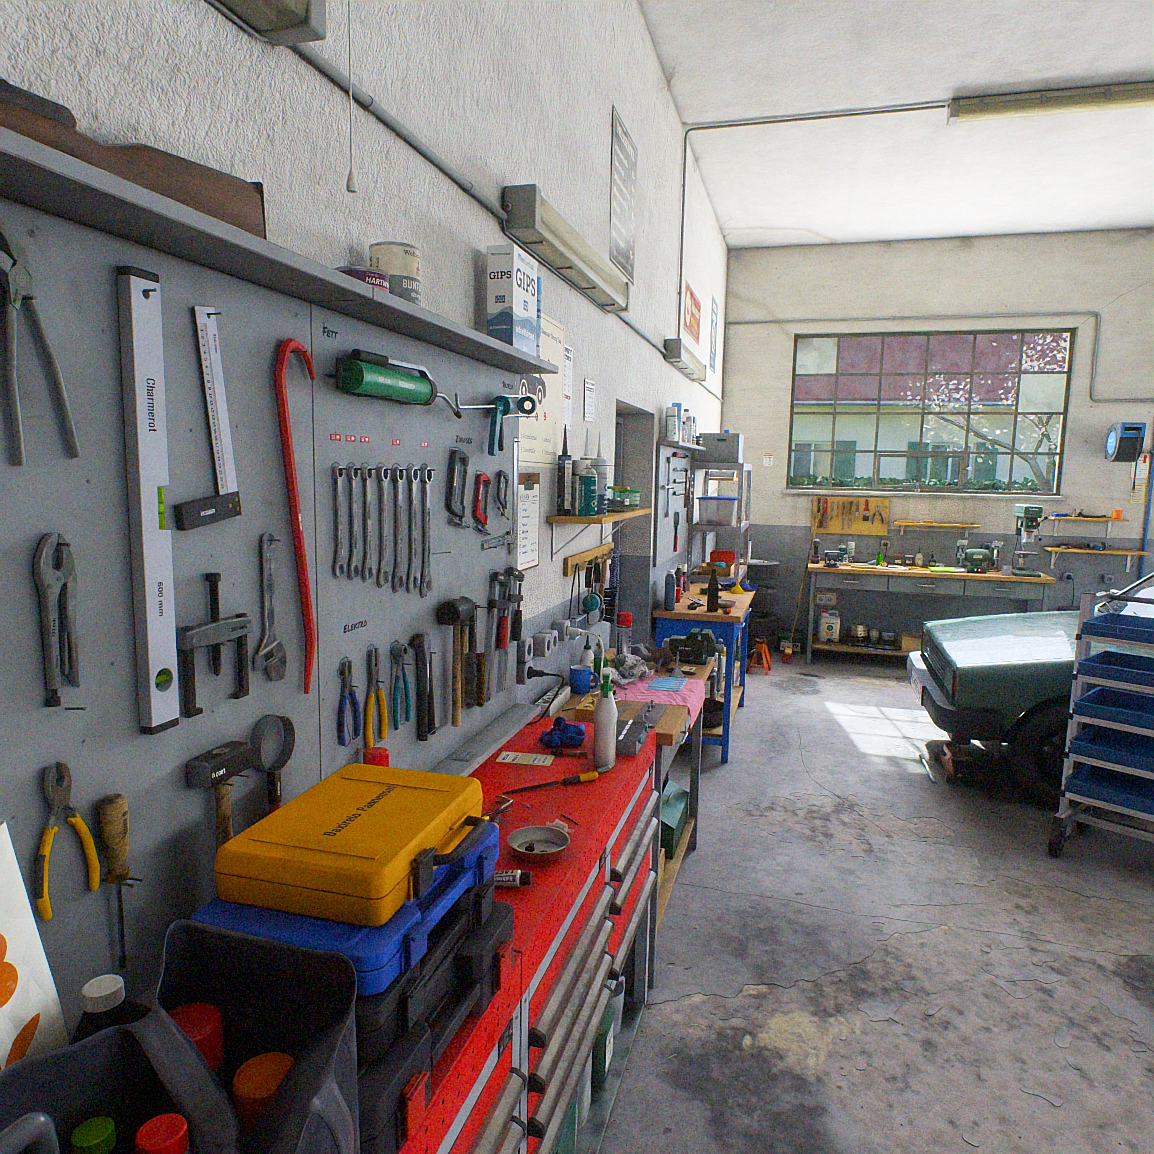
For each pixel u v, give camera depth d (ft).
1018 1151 6.970
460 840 4.146
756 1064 7.940
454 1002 3.960
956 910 10.851
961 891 11.343
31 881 3.122
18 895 2.662
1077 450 23.852
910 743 17.625
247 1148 2.370
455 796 4.155
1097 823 12.682
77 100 3.237
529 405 8.590
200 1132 2.362
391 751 5.866
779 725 18.703
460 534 6.825
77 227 3.157
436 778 4.390
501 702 7.995
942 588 23.576
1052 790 14.105
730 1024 8.520
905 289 24.588
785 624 26.763
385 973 3.262
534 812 6.371
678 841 11.450
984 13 12.397
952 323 24.353
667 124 15.118
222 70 4.005
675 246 16.612
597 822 6.212
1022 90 14.840
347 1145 2.388
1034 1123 7.276
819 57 13.821
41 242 3.015
